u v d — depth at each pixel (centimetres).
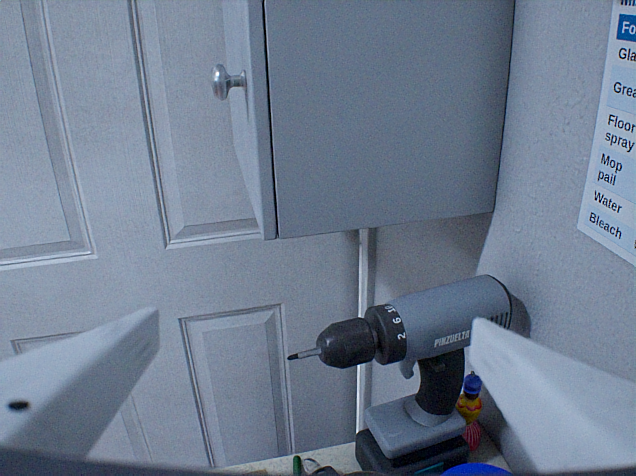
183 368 108.0
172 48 80.8
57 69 77.6
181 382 109.4
